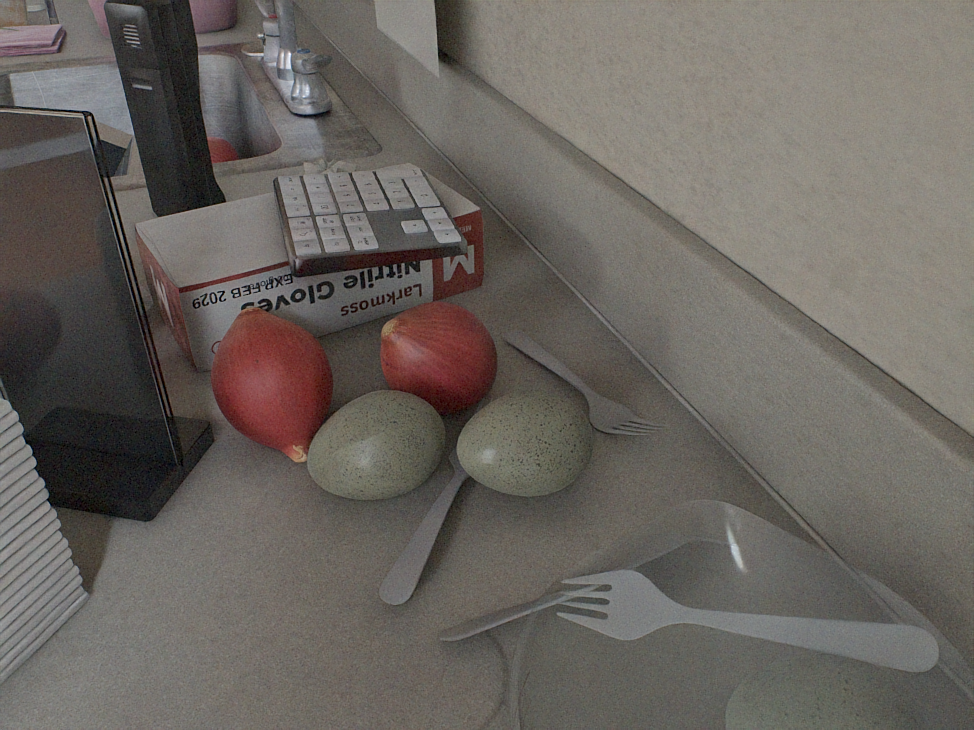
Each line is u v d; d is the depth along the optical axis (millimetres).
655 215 563
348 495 465
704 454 515
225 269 572
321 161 810
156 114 732
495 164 795
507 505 480
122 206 827
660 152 561
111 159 1065
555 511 475
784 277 469
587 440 467
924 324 385
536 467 450
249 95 1195
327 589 430
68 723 369
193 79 740
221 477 500
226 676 388
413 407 460
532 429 449
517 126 727
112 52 1313
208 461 512
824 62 408
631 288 597
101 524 469
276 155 933
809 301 454
